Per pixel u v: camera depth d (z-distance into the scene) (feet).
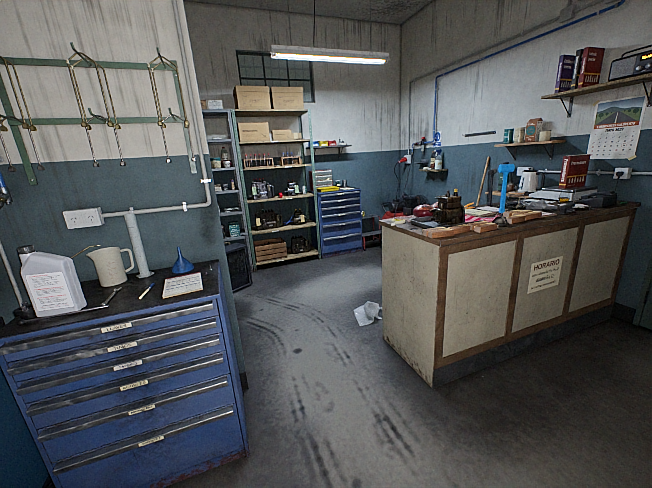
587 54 6.842
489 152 10.430
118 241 4.582
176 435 4.108
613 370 5.933
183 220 4.845
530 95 8.822
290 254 13.525
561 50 7.895
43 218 4.178
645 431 4.659
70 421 3.558
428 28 12.210
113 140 4.250
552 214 6.050
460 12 10.650
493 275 5.618
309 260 13.531
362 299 9.533
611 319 7.624
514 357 6.476
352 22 12.969
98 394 3.494
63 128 4.019
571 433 4.702
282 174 13.485
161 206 4.679
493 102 9.986
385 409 5.364
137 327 3.573
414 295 5.843
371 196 15.448
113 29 3.957
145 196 4.566
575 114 7.823
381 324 8.060
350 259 13.318
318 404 5.567
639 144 6.745
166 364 3.813
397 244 6.137
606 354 6.389
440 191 13.041
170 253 4.897
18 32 3.644
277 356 7.012
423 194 14.160
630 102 6.773
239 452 4.618
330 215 13.153
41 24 3.699
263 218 12.605
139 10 4.006
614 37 6.861
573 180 7.527
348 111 13.885
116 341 3.501
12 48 3.659
